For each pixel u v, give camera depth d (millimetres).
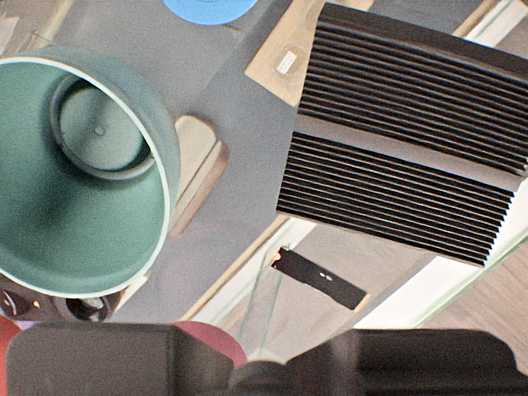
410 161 363
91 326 105
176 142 372
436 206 371
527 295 1518
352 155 367
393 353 101
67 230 450
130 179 465
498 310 1564
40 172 453
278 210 396
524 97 317
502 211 363
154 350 103
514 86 315
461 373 99
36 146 448
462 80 327
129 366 104
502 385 91
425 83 334
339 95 344
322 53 333
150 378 104
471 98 332
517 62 337
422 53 324
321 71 344
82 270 424
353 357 105
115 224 449
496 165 351
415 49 324
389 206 379
